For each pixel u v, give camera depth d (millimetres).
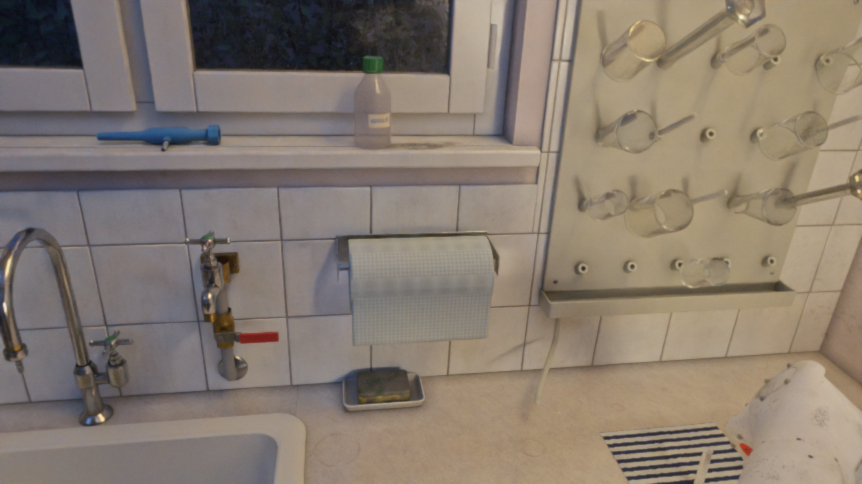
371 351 1142
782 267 1192
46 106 923
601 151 1026
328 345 1119
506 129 1056
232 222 991
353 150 951
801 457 487
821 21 991
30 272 973
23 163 876
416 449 1004
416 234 1049
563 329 1188
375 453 992
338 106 992
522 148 1002
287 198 989
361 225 1029
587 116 996
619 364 1249
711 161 1068
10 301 766
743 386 1197
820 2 977
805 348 1313
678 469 984
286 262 1036
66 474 988
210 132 935
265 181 979
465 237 992
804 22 987
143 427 1009
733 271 1177
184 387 1108
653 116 1015
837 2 982
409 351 1153
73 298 949
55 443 969
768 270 1190
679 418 1101
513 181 1048
